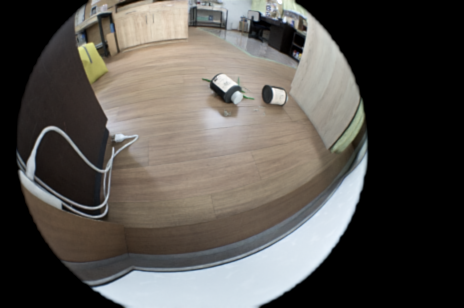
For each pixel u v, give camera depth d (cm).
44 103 10.3
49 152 12.5
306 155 37.4
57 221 6.7
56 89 13.3
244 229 25.8
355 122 15.7
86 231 12.0
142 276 11.5
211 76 64.4
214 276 11.3
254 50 117.4
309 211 21.5
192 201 30.6
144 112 48.0
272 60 101.7
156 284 9.2
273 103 50.1
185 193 31.8
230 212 28.8
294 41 117.9
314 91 40.8
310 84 42.0
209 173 34.9
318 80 35.2
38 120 9.2
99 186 30.5
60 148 16.1
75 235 9.0
